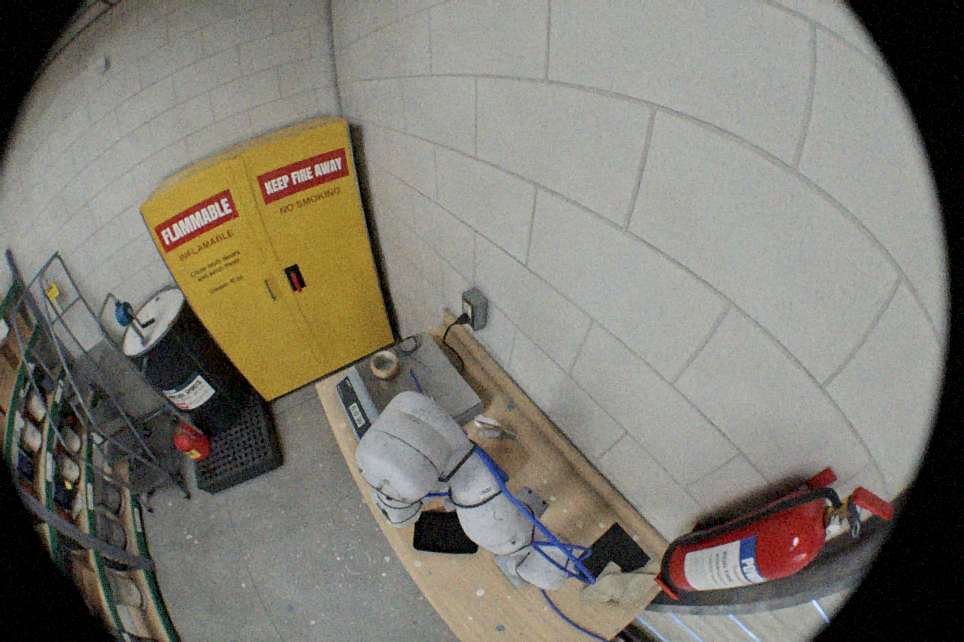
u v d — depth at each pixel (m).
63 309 0.664
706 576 0.246
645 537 0.592
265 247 1.291
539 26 0.358
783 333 0.243
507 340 0.915
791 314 0.227
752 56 0.142
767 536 0.171
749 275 0.274
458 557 0.636
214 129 1.089
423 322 1.633
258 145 1.038
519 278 0.738
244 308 1.387
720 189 0.271
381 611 0.971
